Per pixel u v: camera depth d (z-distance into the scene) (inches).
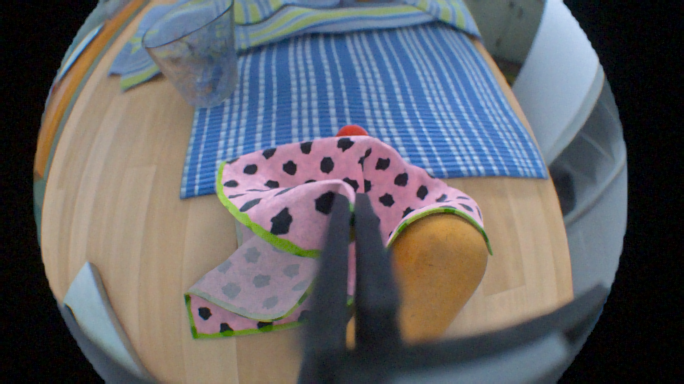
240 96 9.67
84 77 13.70
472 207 6.17
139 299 6.38
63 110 11.07
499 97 9.88
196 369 5.61
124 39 13.75
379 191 7.81
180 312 6.35
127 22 18.08
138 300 6.36
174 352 5.77
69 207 7.62
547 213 7.64
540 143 29.03
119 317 5.99
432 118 9.18
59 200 7.74
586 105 17.96
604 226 25.17
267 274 6.46
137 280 6.64
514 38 57.71
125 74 10.18
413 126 8.96
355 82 9.90
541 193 8.00
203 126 9.00
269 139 8.73
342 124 9.00
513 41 58.84
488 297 6.54
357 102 9.41
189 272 6.89
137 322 6.03
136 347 5.62
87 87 11.47
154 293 6.52
